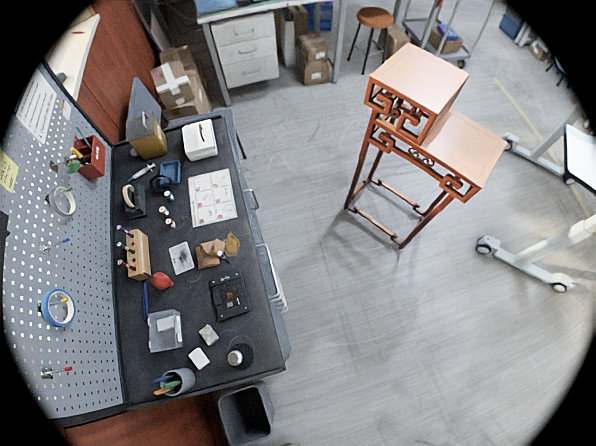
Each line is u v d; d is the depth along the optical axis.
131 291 0.807
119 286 0.813
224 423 1.144
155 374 0.719
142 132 0.889
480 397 1.411
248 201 1.206
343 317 1.600
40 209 0.571
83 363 0.582
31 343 0.447
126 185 0.859
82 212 0.739
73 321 0.594
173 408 1.024
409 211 1.851
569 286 1.511
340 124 2.143
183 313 0.782
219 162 0.978
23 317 0.447
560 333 1.517
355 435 1.366
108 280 0.787
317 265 1.719
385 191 1.911
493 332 1.544
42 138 0.611
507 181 1.939
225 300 0.784
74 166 0.667
